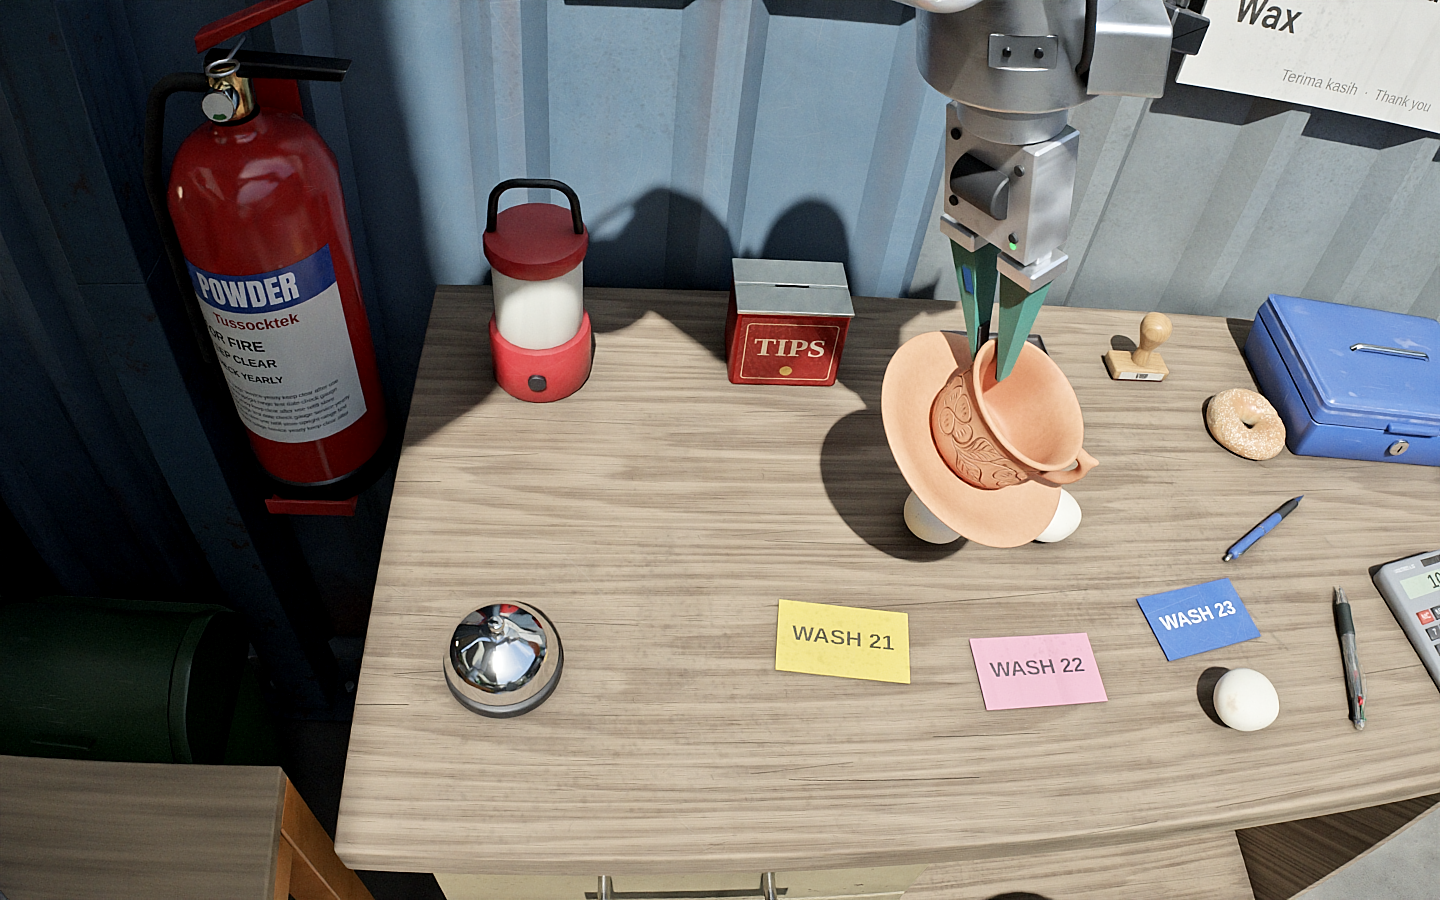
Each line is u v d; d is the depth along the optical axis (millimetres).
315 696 1411
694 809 630
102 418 1099
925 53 439
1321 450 894
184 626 1002
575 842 607
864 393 904
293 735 1415
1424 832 1430
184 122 832
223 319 773
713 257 969
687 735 666
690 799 635
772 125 887
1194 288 1037
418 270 986
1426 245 1019
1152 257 1025
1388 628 771
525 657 647
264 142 706
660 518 788
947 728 685
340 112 840
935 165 904
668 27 808
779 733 672
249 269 732
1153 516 835
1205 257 1008
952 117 493
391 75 821
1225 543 821
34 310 950
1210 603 773
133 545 1313
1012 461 565
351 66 811
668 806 630
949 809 643
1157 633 750
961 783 657
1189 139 911
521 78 810
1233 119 894
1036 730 688
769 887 718
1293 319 919
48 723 922
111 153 735
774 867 632
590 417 854
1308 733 697
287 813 584
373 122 855
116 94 732
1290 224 994
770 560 770
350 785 615
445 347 895
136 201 790
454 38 801
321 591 1414
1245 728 671
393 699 661
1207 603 773
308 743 1410
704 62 818
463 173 904
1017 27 393
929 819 638
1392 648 756
